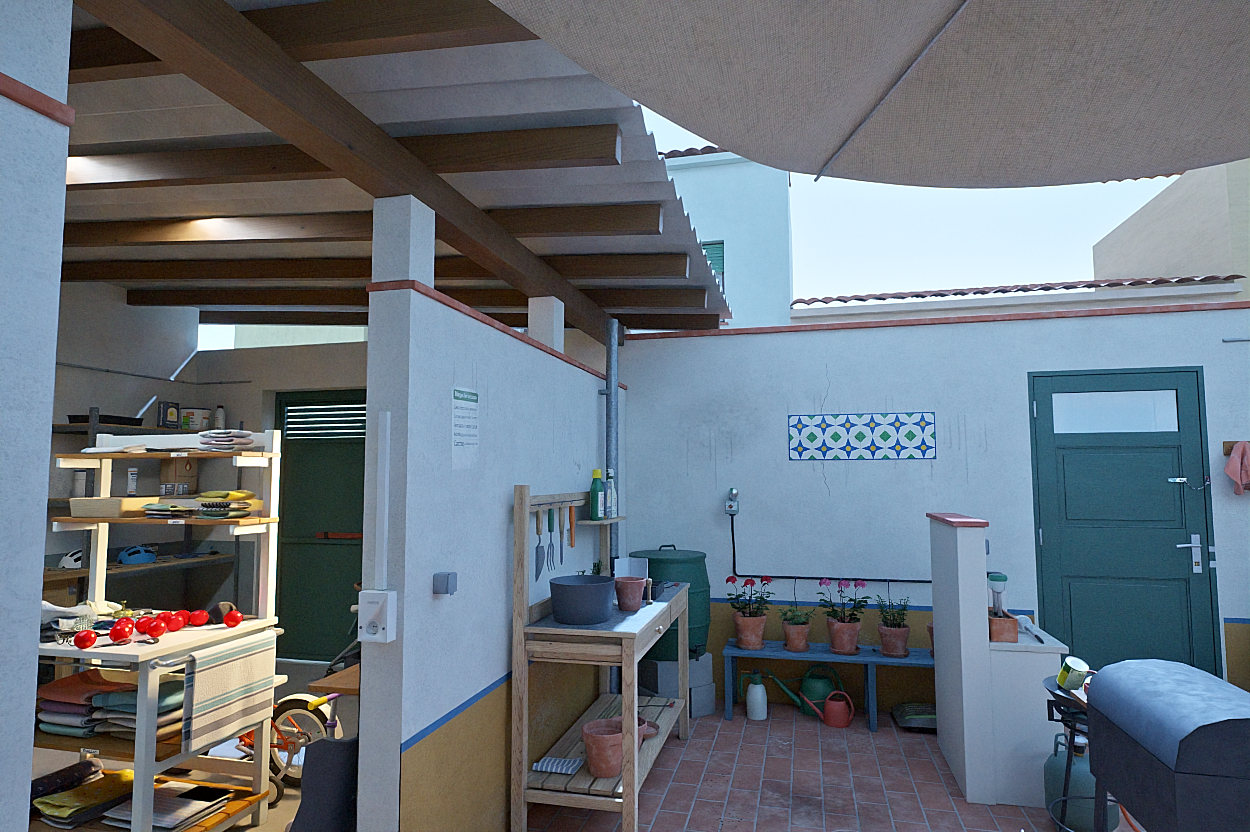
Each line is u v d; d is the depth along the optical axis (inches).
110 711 102.95
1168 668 74.73
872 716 154.53
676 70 36.06
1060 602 160.76
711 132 41.30
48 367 44.67
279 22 66.19
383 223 87.92
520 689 109.50
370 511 85.46
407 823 83.15
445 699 92.45
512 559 114.41
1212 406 156.19
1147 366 159.81
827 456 175.26
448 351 95.17
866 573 171.20
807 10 34.67
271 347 217.89
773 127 42.85
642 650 111.25
